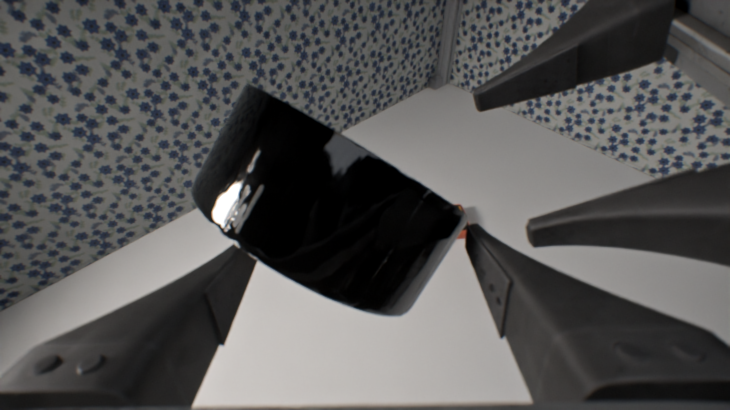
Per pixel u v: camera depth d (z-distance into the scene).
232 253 0.119
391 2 0.704
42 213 0.518
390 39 0.760
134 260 0.613
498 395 0.436
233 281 0.113
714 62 0.116
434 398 0.439
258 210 0.106
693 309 0.494
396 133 0.816
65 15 0.410
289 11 0.580
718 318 0.483
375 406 0.053
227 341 0.505
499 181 0.689
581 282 0.086
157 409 0.056
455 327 0.498
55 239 0.552
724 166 0.084
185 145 0.600
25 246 0.529
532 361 0.080
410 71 0.865
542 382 0.076
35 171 0.481
